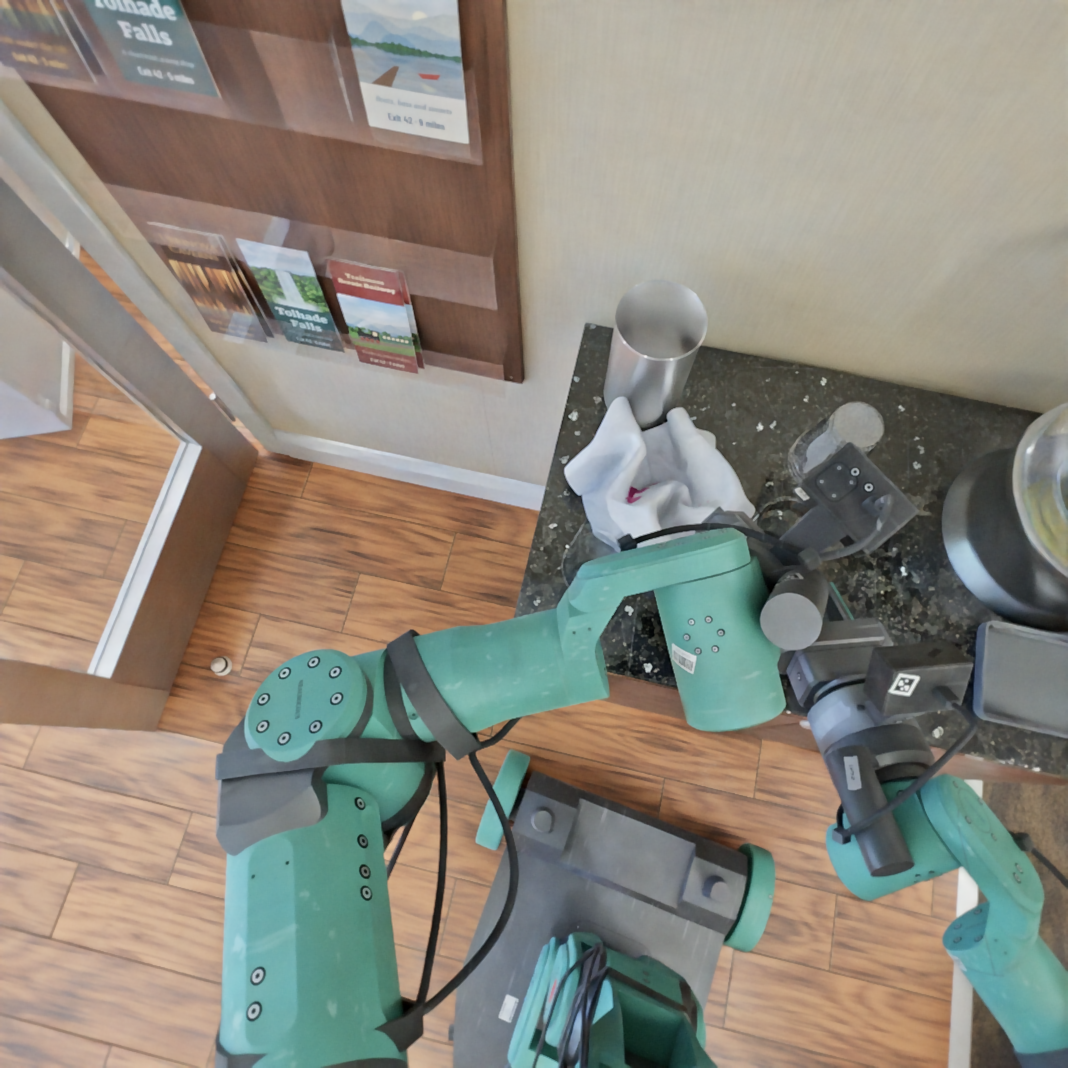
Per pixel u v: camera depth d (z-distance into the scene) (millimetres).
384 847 480
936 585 884
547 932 1390
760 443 939
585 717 1672
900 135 643
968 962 558
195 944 1533
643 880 1397
